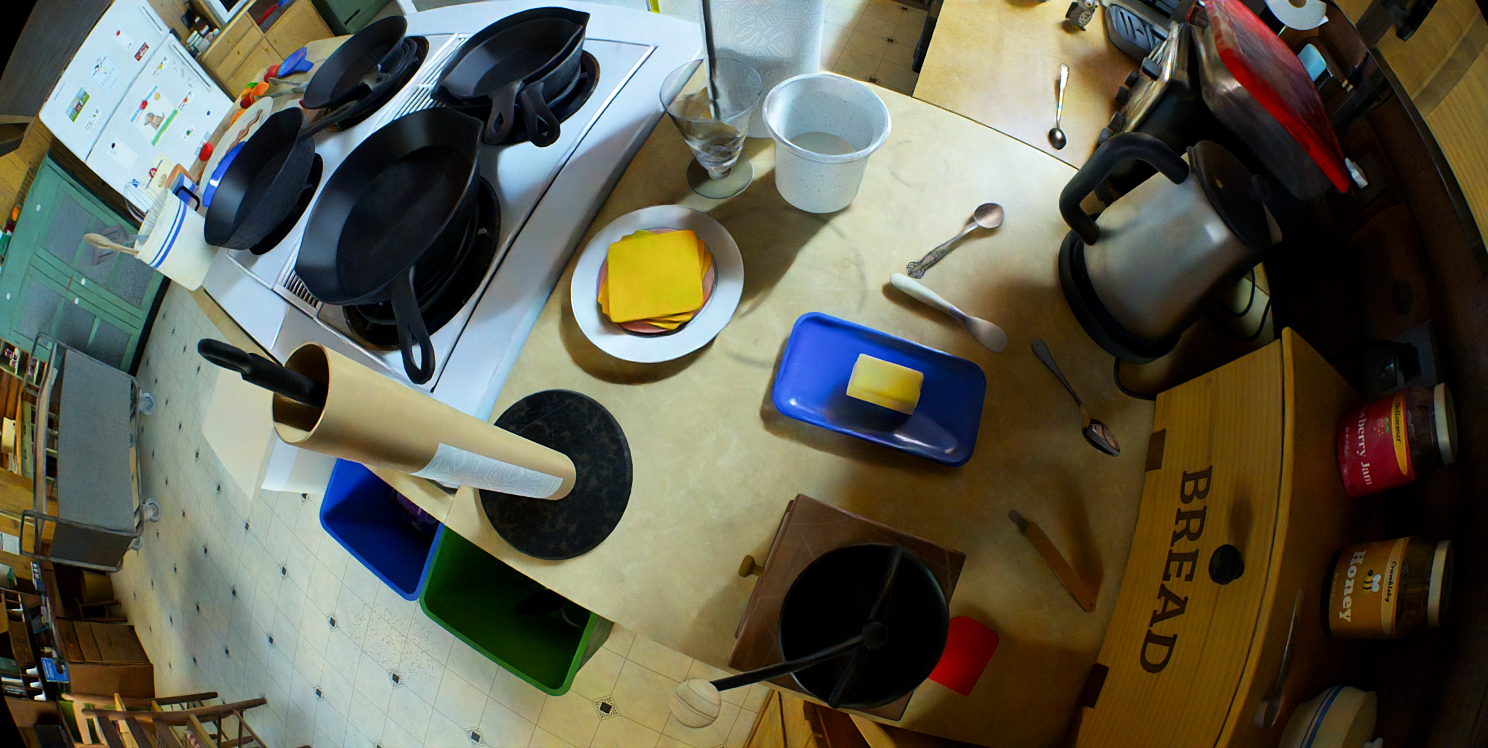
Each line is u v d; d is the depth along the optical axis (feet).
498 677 3.782
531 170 1.614
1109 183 1.674
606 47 1.810
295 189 1.568
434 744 3.520
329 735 3.397
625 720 3.706
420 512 3.452
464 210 1.389
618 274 1.459
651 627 1.256
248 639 3.630
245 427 2.478
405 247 1.458
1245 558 0.758
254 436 2.459
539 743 3.606
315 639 3.746
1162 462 1.252
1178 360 1.454
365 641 3.797
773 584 1.000
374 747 3.429
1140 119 1.335
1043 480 1.352
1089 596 1.223
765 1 1.125
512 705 3.707
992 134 1.723
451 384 1.402
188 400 4.563
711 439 1.401
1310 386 0.742
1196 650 0.790
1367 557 0.471
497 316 1.463
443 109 1.464
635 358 1.411
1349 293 1.022
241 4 3.649
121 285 3.501
